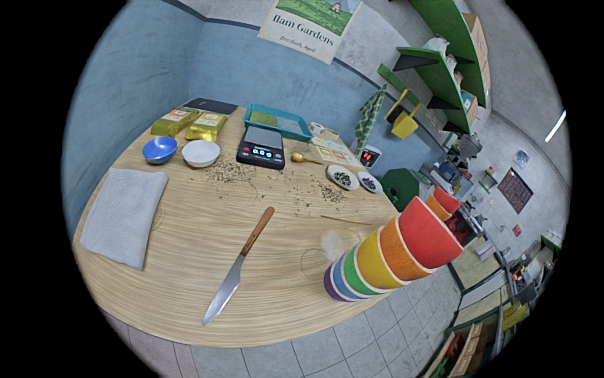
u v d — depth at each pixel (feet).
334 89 2.181
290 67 1.768
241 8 0.937
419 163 4.550
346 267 0.451
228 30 1.108
